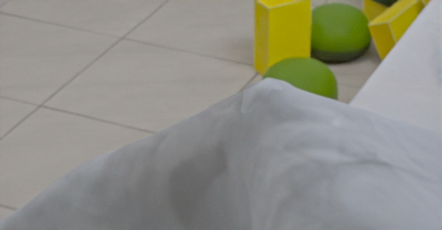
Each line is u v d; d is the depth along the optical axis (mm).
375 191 369
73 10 2972
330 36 2688
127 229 462
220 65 2732
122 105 2584
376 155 382
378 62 2741
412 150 398
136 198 450
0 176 2356
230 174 416
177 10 2970
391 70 750
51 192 486
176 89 2641
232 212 422
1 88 2648
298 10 2634
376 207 364
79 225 474
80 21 2921
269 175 386
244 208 413
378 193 369
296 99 400
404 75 745
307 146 383
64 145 2451
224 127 416
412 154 396
